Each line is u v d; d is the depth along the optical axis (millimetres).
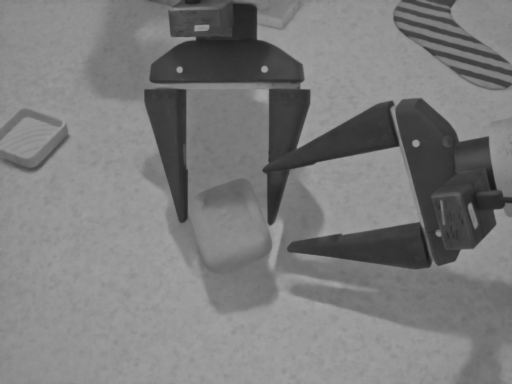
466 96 922
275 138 722
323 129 905
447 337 709
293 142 721
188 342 729
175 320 747
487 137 631
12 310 769
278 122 719
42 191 876
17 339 746
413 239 668
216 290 766
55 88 996
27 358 731
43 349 736
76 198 864
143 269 791
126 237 821
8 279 796
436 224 652
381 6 1055
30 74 1021
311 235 802
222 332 733
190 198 850
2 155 901
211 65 721
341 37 1017
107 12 1100
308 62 988
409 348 705
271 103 719
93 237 824
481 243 777
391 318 728
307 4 1072
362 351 708
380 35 1013
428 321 723
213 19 630
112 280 785
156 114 740
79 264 802
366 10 1052
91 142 923
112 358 724
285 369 702
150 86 983
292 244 724
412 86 942
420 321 723
